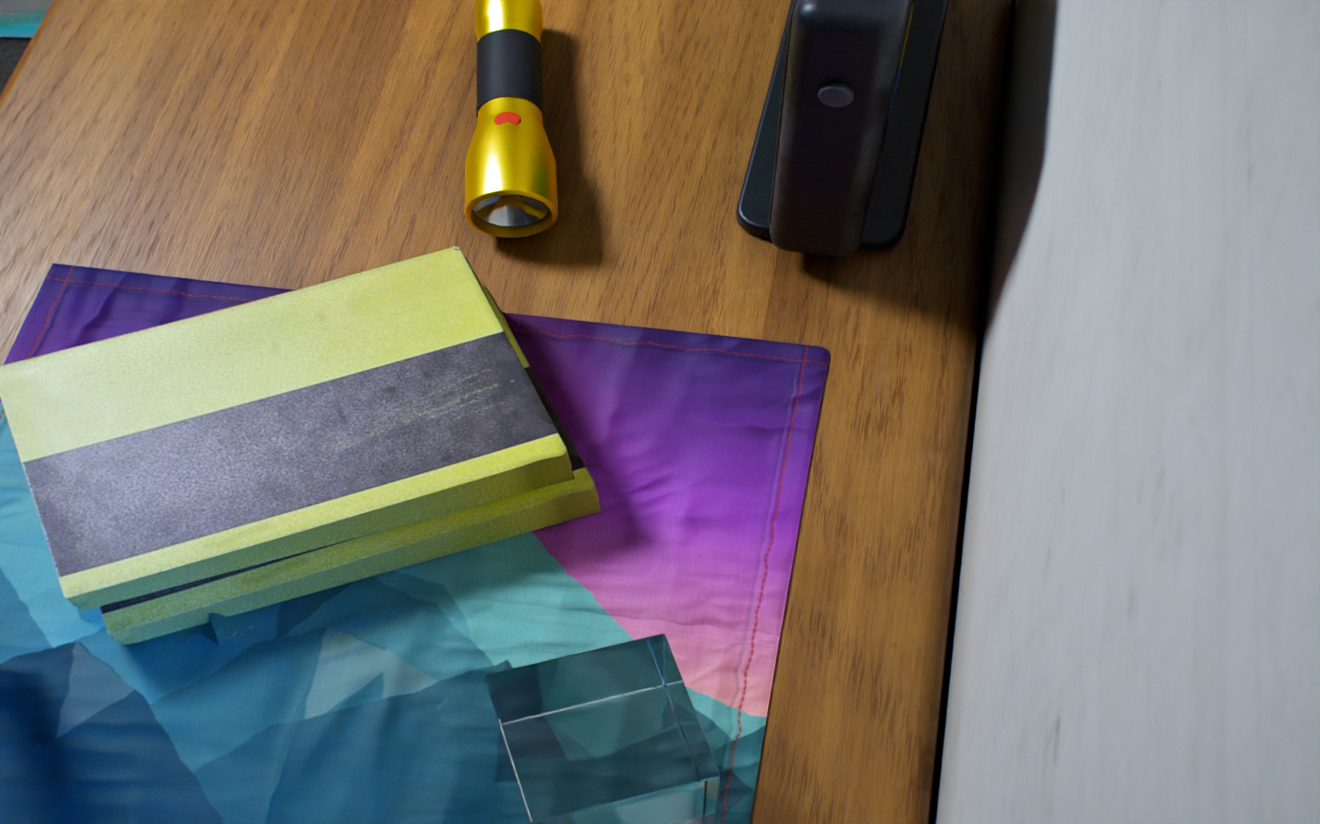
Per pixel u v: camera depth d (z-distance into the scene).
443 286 0.589
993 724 0.441
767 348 0.619
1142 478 0.307
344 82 0.690
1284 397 0.226
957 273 0.640
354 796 0.522
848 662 0.550
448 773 0.526
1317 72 0.236
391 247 0.643
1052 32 0.574
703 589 0.563
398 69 0.695
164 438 0.553
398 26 0.709
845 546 0.574
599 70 0.696
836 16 0.507
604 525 0.576
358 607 0.557
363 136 0.674
